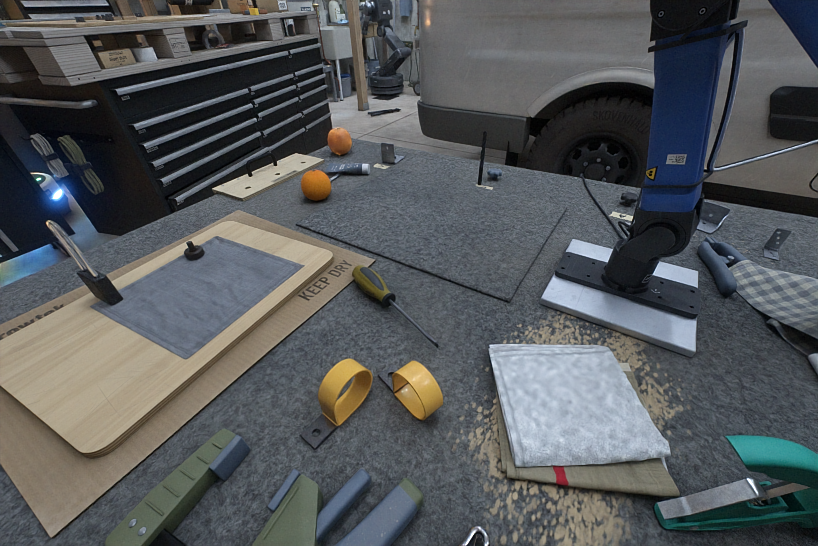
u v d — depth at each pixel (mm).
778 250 653
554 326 520
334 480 362
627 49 1595
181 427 409
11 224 1862
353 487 333
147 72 1574
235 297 563
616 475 346
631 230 532
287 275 605
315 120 2878
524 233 714
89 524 339
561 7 1628
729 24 374
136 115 1559
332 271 634
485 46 1887
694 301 520
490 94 2000
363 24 4936
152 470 375
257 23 2231
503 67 1887
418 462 373
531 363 438
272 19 2235
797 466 238
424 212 794
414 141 3684
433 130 2344
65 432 394
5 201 1820
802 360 463
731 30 353
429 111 2257
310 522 310
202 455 359
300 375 464
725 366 459
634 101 1709
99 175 1727
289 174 979
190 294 572
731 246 628
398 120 4326
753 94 1464
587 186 880
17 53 1379
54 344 497
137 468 378
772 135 1497
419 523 331
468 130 2192
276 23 2274
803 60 1354
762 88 1442
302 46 2603
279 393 443
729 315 529
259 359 481
